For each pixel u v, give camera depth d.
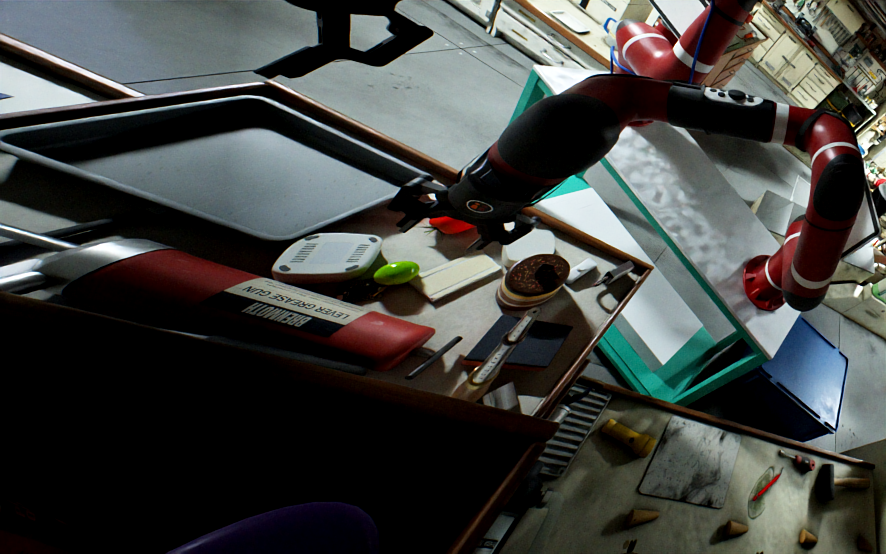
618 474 0.797
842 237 0.530
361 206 0.447
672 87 0.477
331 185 0.456
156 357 0.155
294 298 0.358
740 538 0.896
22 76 0.394
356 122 0.502
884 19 3.014
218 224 0.361
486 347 0.455
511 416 0.224
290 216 0.414
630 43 0.769
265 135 0.440
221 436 0.169
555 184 0.387
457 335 0.458
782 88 4.615
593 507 0.735
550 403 0.471
